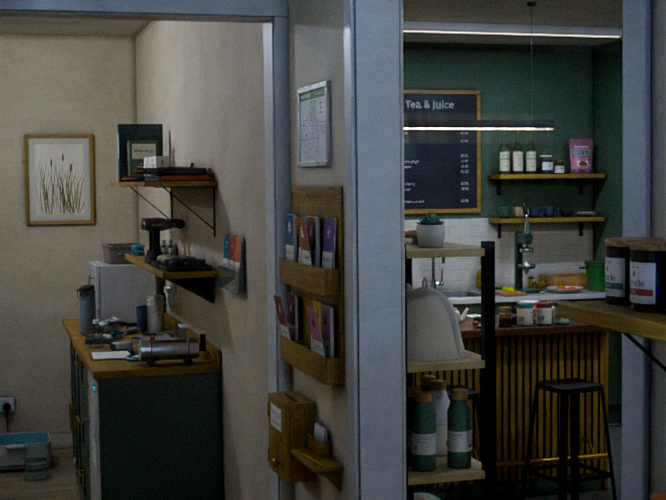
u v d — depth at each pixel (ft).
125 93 25.075
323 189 11.510
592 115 28.085
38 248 24.749
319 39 11.600
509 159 27.045
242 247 15.114
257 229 14.423
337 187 11.058
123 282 21.468
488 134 27.383
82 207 24.914
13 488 21.774
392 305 10.699
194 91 18.361
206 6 12.520
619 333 26.434
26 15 12.261
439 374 20.200
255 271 14.591
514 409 20.618
